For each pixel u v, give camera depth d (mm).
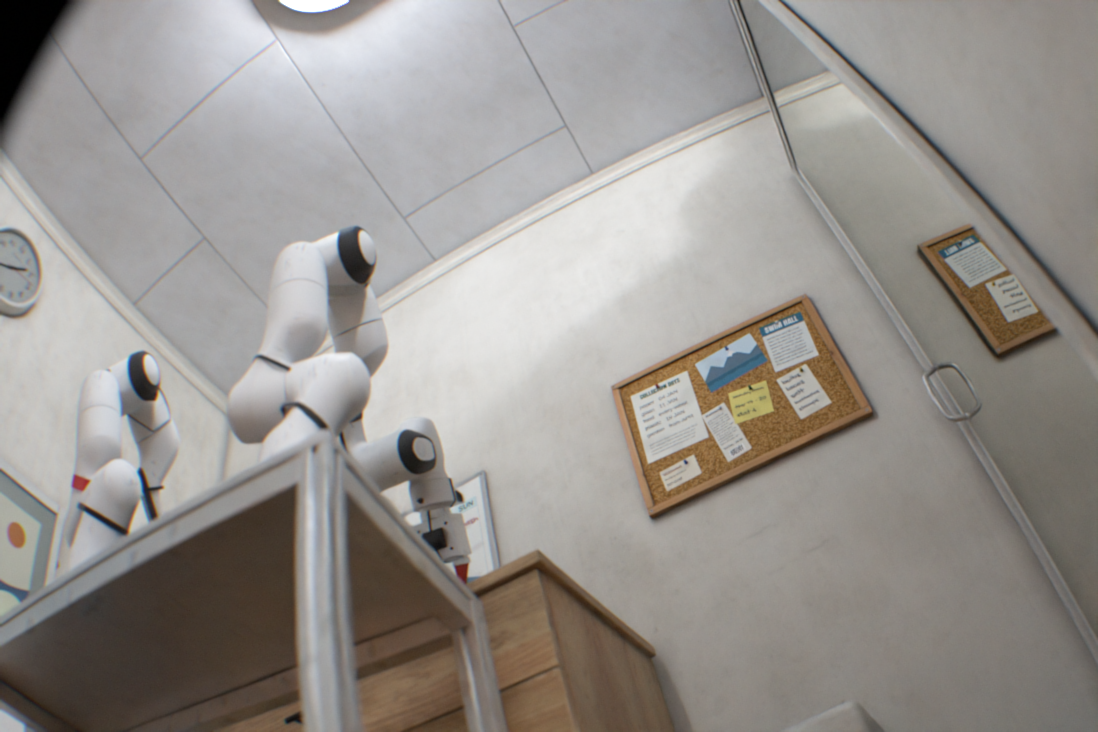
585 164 2390
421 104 1984
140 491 1019
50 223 1498
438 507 1471
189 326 2126
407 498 1968
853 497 1650
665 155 2420
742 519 1687
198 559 756
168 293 1989
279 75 1678
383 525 809
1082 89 606
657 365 1941
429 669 1144
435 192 2239
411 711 1114
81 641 749
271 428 1013
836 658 1489
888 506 1620
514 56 1994
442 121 2060
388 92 1902
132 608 758
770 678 1500
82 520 912
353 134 1951
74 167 1450
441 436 2046
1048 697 1354
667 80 2257
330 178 2023
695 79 2289
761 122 2398
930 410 1708
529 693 1084
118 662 816
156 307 1997
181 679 905
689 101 2346
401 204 2215
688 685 1531
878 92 1174
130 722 929
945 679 1419
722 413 1823
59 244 1554
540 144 2267
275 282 1074
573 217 2384
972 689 1397
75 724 868
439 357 2218
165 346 2102
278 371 1015
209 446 2258
